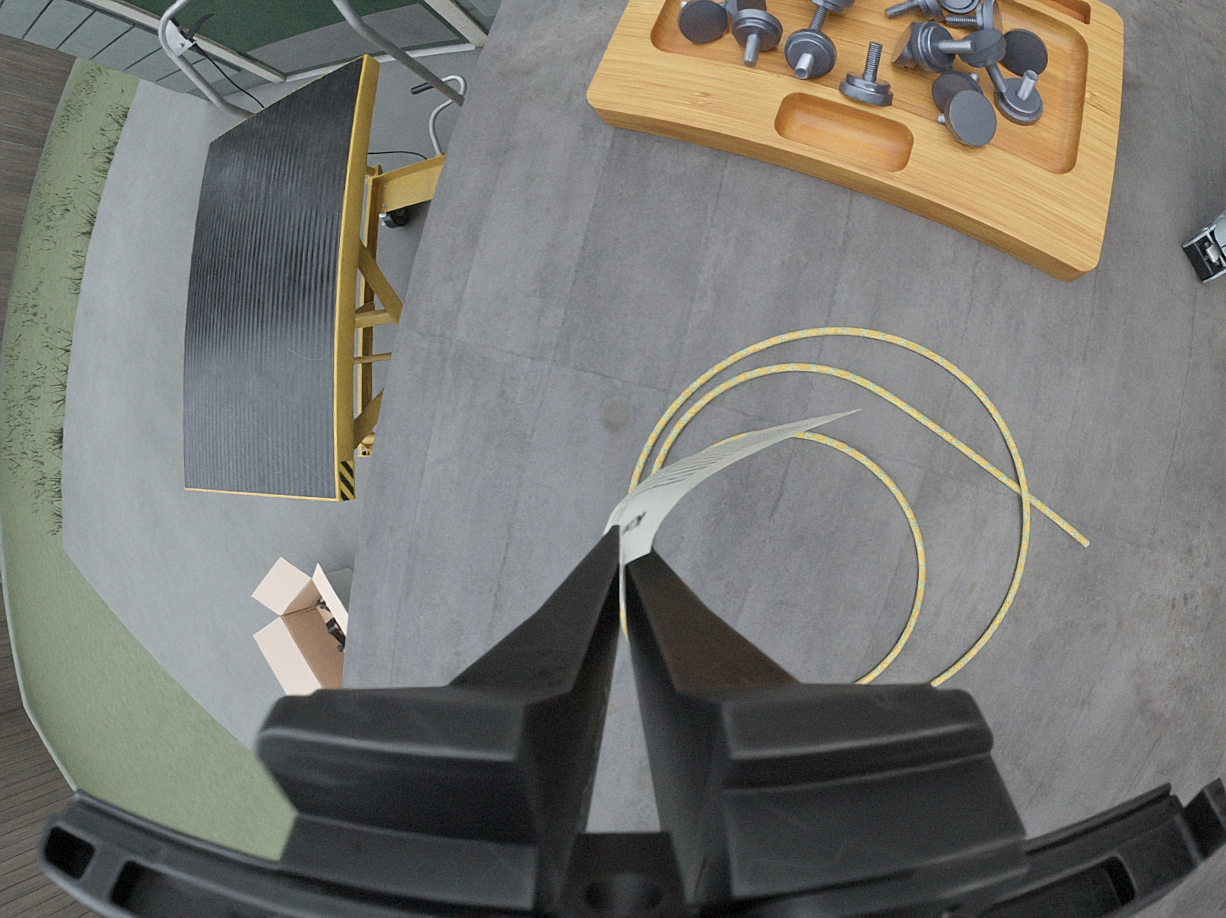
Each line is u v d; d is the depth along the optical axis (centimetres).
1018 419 25.3
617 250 32.6
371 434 133.5
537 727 5.5
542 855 5.6
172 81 159.0
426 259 37.5
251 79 165.9
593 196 32.9
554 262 34.1
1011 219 22.4
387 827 5.4
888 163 26.2
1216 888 17.7
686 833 6.8
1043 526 25.0
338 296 75.3
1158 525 22.1
